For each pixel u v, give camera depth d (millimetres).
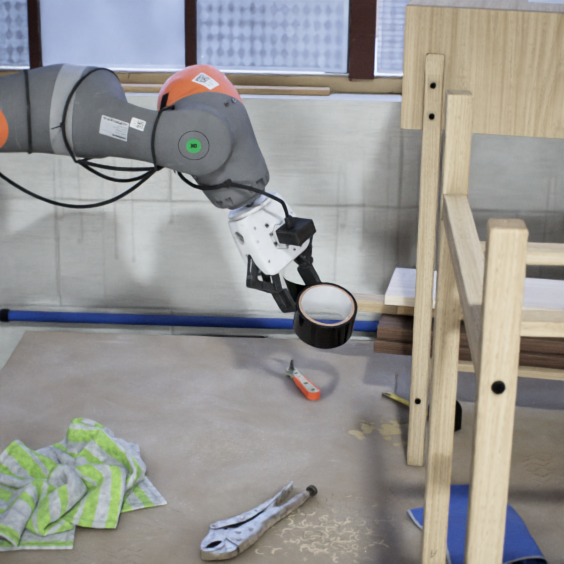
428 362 2001
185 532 1859
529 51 1829
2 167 2607
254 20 2589
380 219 2613
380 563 1791
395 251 2634
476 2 1888
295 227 1948
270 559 1796
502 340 883
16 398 2266
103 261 2665
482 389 895
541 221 2602
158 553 1805
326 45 2601
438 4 1860
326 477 2020
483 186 2583
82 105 1897
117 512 1863
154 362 2423
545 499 1964
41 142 1928
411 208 2603
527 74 1840
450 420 1366
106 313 2676
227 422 2194
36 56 2609
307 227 1949
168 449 2098
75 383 2330
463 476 2029
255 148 1947
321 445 2121
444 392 1356
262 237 1970
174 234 2640
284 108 2546
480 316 981
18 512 1825
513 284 869
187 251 2651
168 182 2605
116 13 2595
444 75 1863
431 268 1947
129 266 2666
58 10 2597
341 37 2594
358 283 2660
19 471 1987
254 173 1939
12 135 1911
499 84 1852
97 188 2614
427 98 1865
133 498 1939
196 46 2602
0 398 2265
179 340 2524
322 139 2564
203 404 2258
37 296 2696
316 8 2576
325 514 1914
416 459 2052
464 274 1068
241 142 1916
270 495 1964
